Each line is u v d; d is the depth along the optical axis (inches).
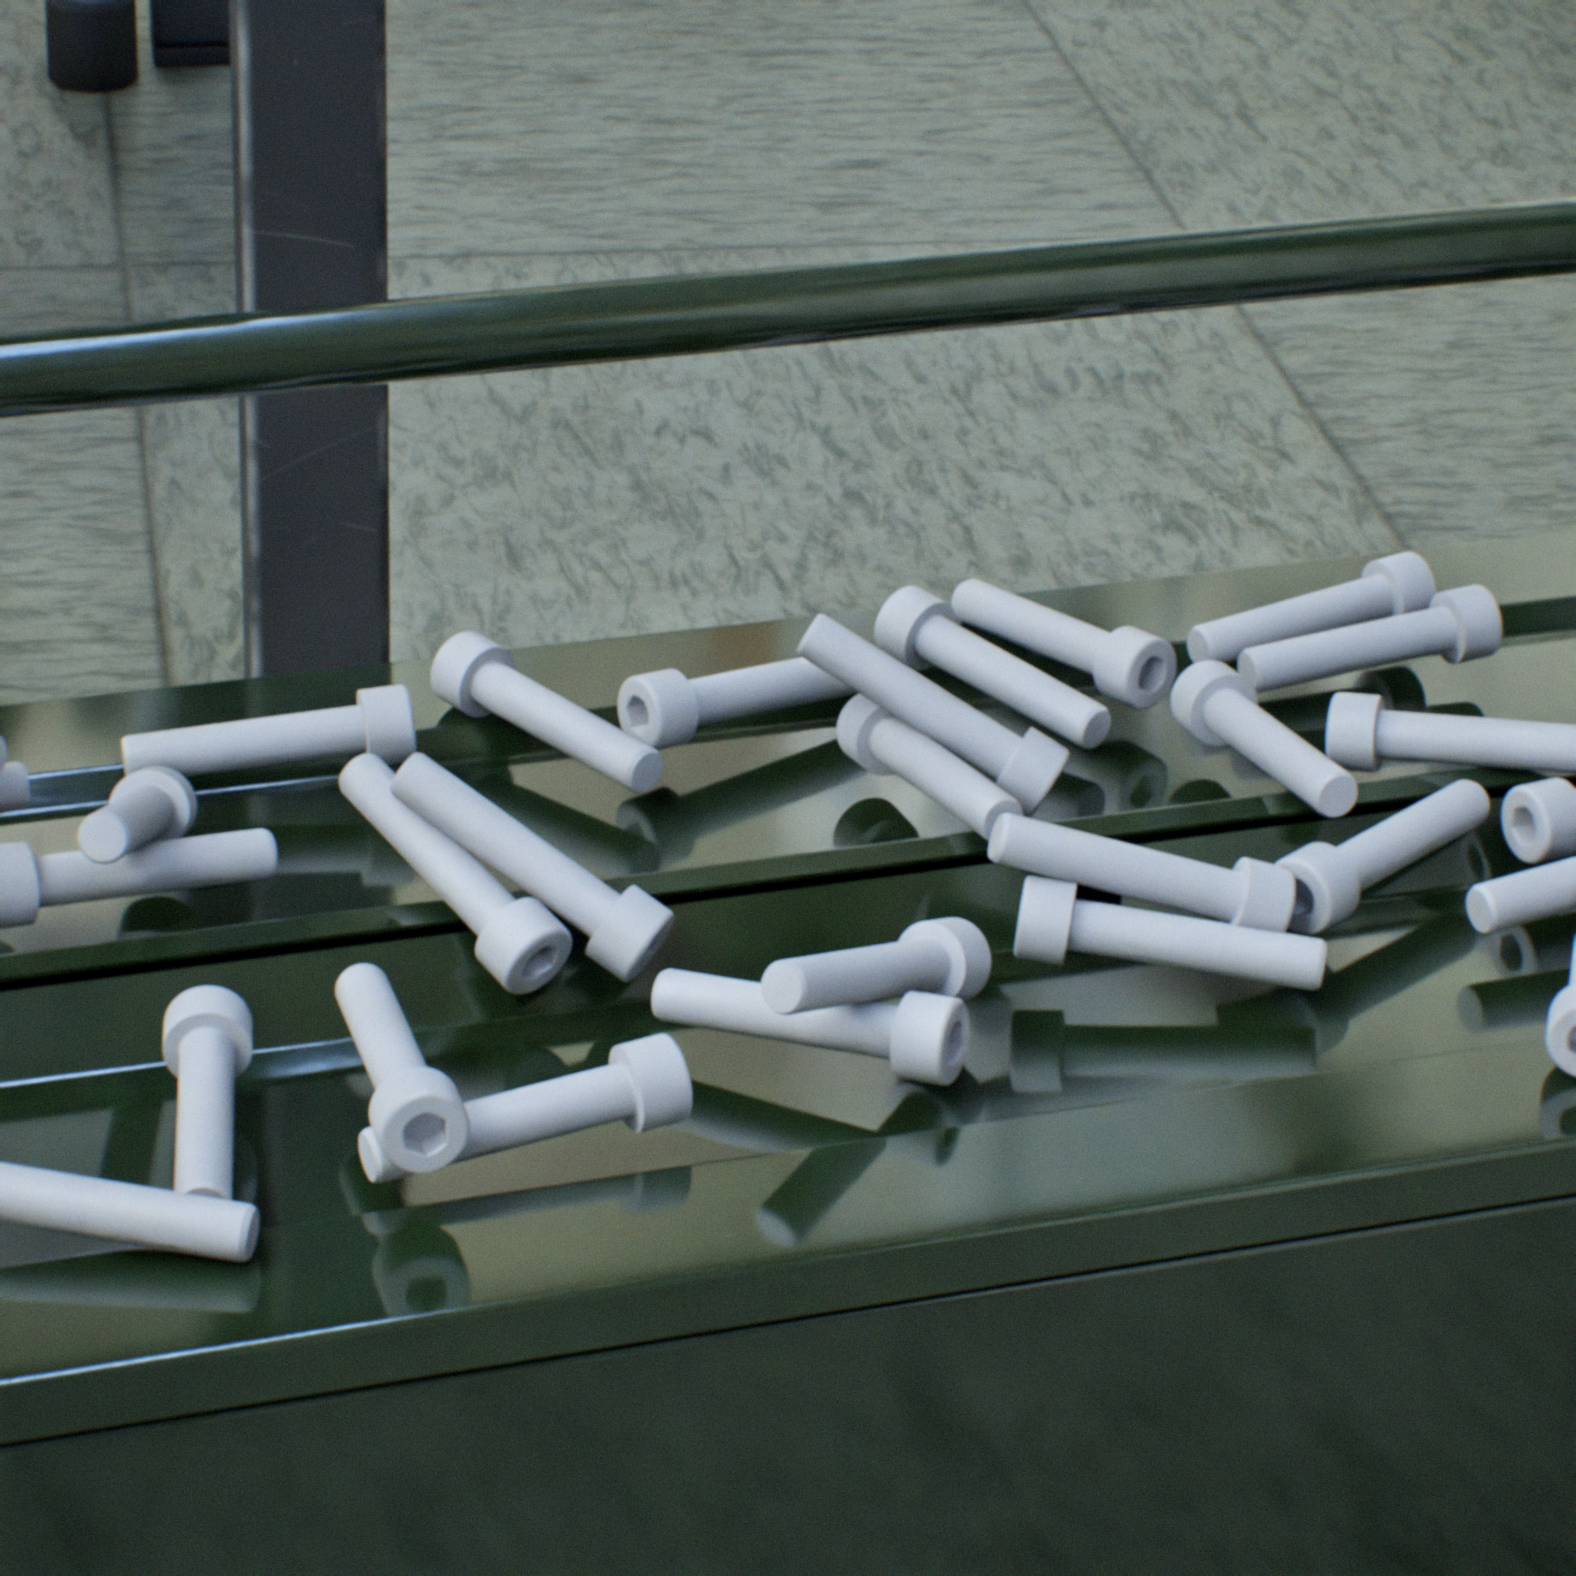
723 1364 24.82
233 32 35.72
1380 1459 26.69
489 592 41.95
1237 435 45.93
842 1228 24.95
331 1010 27.15
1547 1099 26.46
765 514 43.76
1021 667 30.62
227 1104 25.39
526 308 27.25
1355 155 53.76
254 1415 23.97
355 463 37.00
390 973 27.32
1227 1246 25.52
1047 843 27.58
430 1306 24.12
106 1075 26.66
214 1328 23.87
